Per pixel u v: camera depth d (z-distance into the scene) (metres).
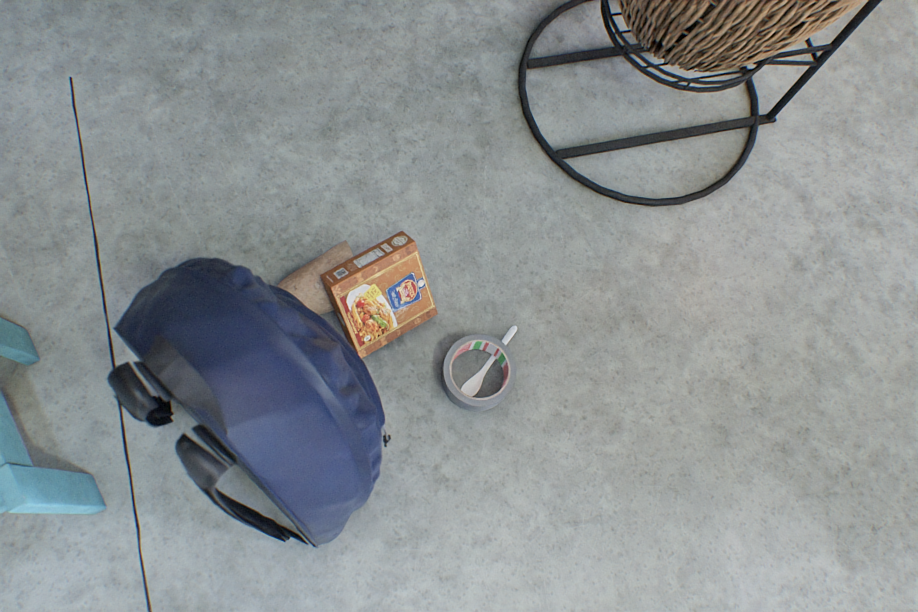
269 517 1.055
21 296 1.102
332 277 1.048
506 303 1.195
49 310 1.101
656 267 1.247
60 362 1.081
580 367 1.179
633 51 1.093
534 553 1.086
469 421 1.131
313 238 1.186
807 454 1.183
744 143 1.342
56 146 1.177
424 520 1.080
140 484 1.046
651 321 1.217
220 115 1.229
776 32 0.946
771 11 0.891
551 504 1.110
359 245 1.192
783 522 1.146
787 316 1.251
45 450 1.044
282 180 1.209
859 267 1.297
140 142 1.197
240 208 1.185
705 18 0.941
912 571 1.149
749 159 1.334
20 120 1.182
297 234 1.185
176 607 1.006
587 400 1.164
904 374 1.247
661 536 1.116
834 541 1.147
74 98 1.205
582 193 1.271
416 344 1.156
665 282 1.241
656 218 1.275
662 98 1.349
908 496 1.184
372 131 1.255
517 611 1.059
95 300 1.114
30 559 1.001
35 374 1.072
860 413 1.216
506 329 1.182
